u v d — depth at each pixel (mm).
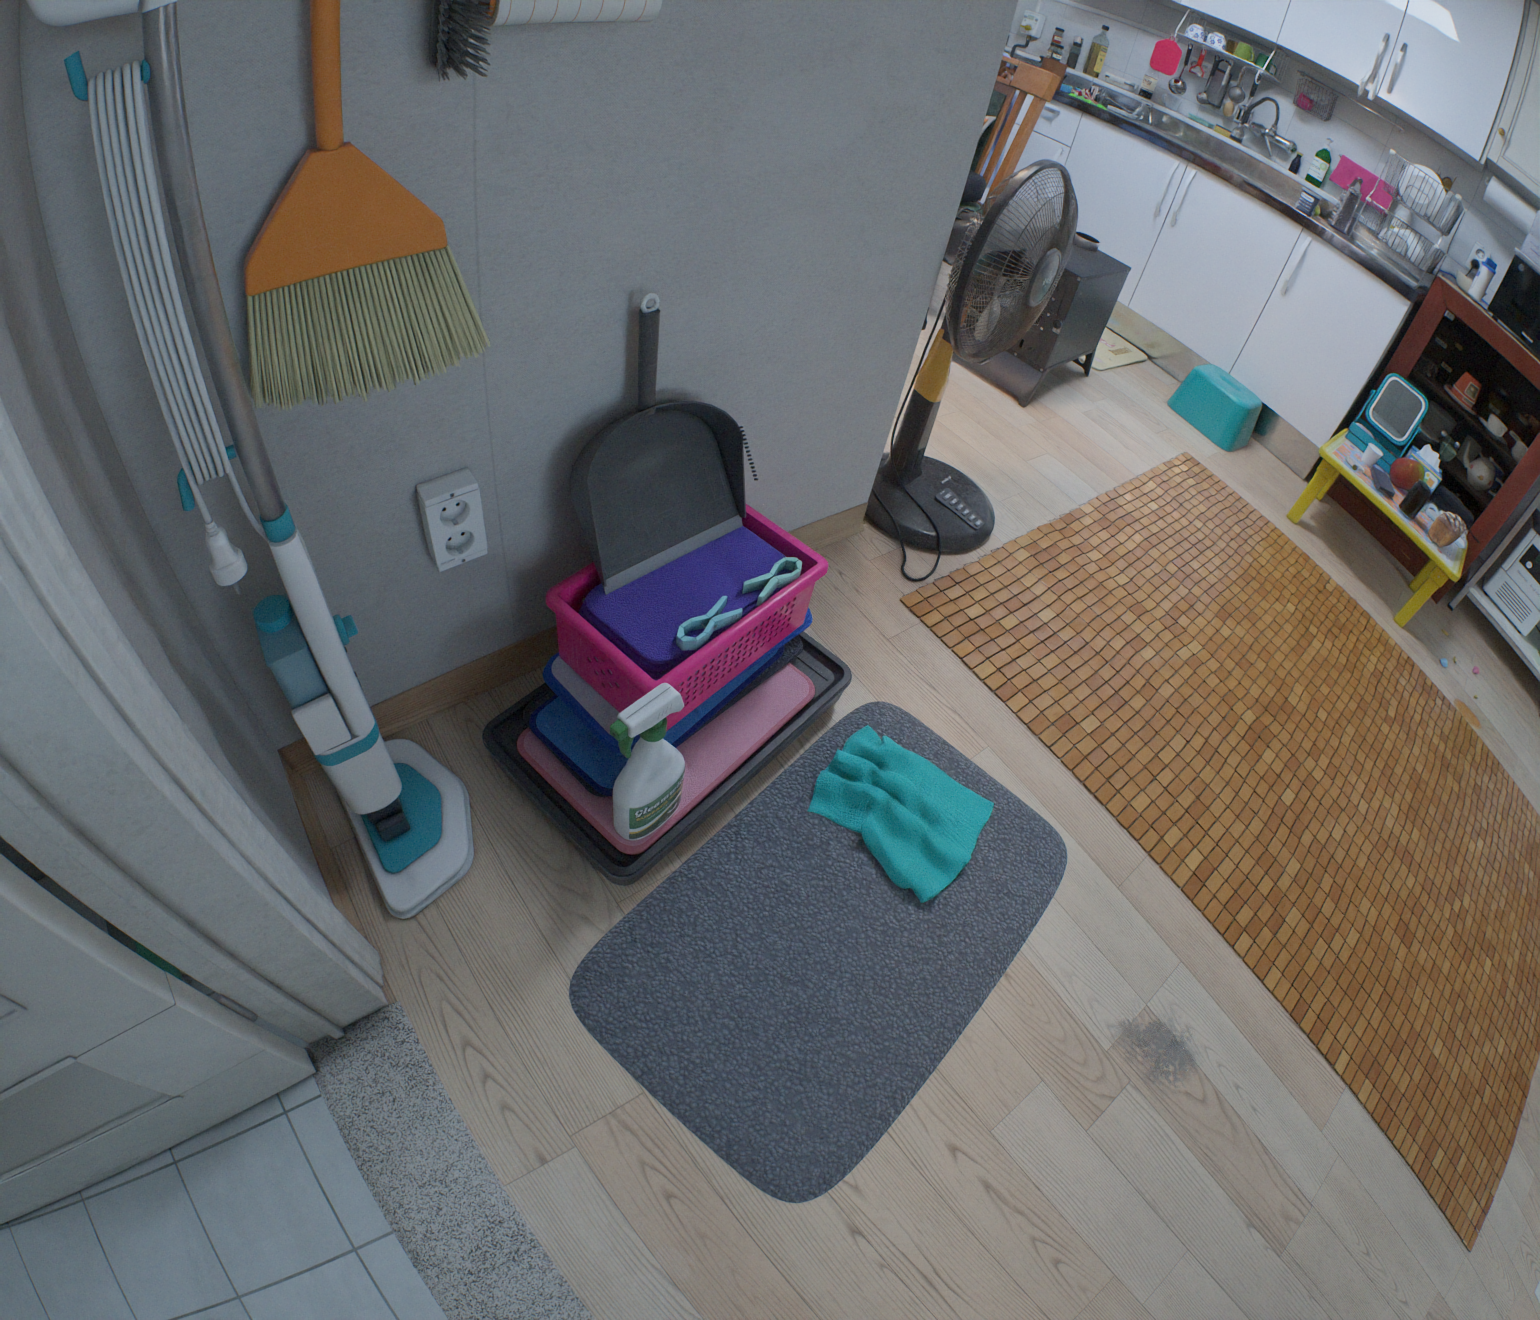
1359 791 1335
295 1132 723
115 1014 435
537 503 994
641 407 931
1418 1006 1014
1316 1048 966
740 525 1126
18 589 256
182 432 440
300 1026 747
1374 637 1707
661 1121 833
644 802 911
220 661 799
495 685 1193
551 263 739
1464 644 1836
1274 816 1258
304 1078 770
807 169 830
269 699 909
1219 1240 763
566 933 968
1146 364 2508
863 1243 761
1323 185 1960
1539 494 1501
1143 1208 801
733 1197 784
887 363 1229
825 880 1060
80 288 417
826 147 817
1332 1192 797
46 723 303
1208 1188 817
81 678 318
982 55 805
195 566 702
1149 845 1181
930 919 1044
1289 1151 850
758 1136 827
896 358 1232
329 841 980
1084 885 1124
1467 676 1724
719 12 597
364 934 908
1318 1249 734
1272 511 2007
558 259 740
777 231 885
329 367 611
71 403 414
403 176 562
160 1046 507
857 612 1419
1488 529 1682
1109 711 1357
